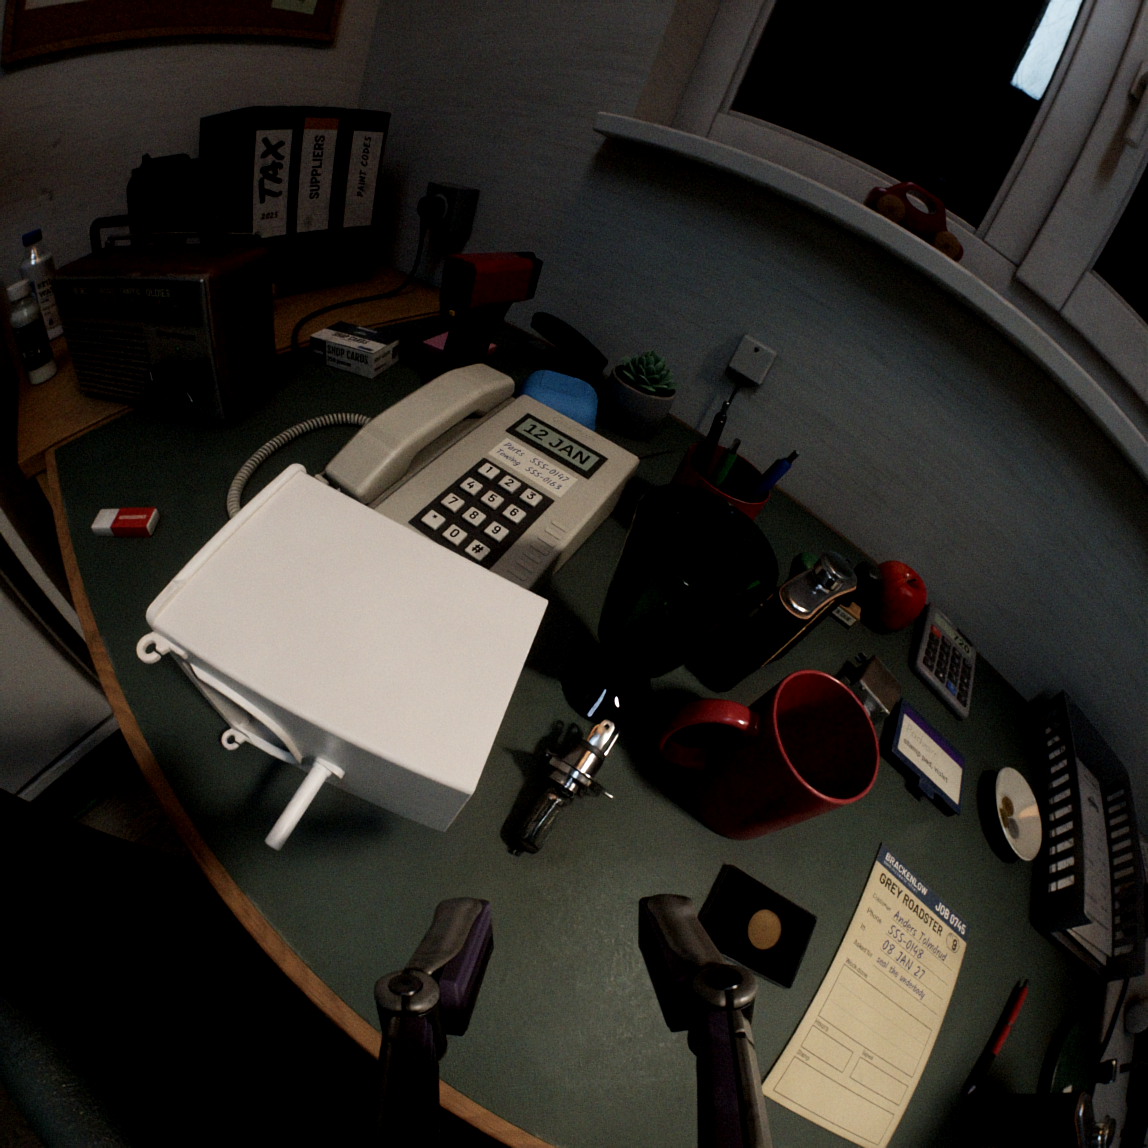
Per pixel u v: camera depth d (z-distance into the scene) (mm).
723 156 360
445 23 410
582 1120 127
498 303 421
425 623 164
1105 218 201
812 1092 142
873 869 259
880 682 352
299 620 144
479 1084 132
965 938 223
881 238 323
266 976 169
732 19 319
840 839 273
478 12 380
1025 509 391
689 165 423
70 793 480
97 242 233
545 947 192
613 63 374
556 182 523
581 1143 116
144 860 149
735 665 306
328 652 142
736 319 509
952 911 240
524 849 214
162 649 121
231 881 162
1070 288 281
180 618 123
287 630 140
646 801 263
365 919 175
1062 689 429
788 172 336
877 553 550
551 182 527
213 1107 51
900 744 330
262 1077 84
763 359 500
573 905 211
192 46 258
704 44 363
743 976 58
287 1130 64
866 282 393
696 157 375
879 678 355
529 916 201
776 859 255
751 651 291
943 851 281
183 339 283
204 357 298
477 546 311
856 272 394
